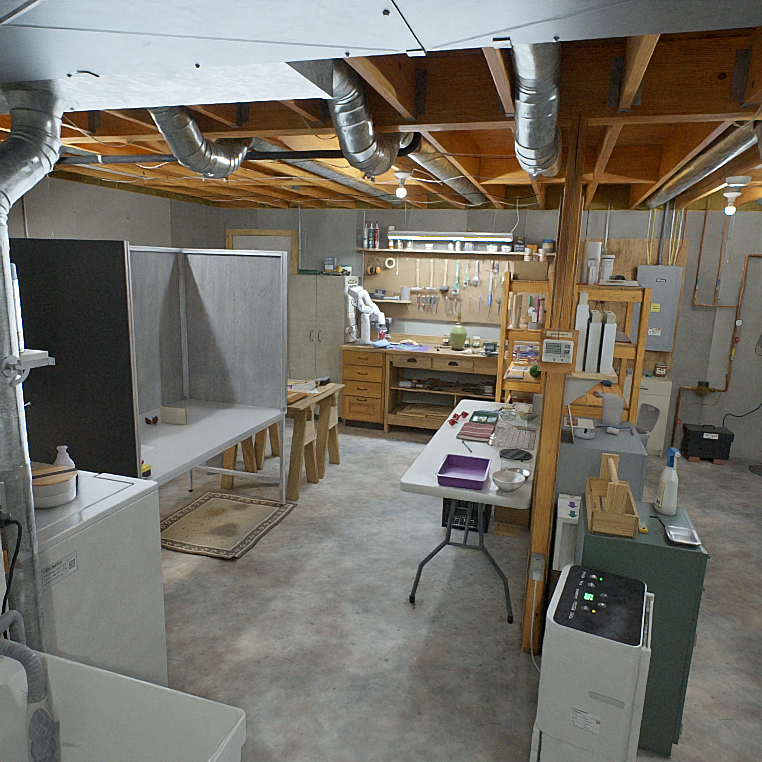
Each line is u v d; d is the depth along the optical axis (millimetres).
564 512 2681
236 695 2325
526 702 2339
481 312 6028
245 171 4118
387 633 2746
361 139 2261
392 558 3447
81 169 4219
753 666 2600
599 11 789
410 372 6407
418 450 5466
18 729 1228
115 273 2390
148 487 2092
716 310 5403
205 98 1354
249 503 4140
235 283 3932
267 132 2579
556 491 2924
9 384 1350
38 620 1490
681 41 2028
